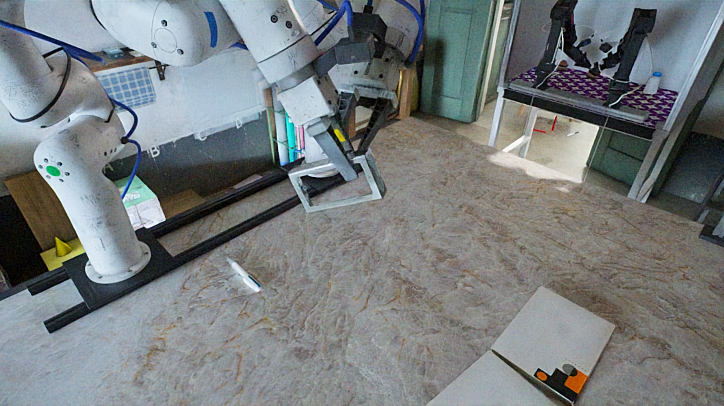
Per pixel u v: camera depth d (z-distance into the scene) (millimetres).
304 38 500
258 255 970
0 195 1975
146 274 883
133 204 2103
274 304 850
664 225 1068
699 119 2509
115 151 815
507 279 910
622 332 798
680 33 2200
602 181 2885
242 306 846
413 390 699
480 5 3140
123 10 457
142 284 889
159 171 2473
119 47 2065
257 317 823
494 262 954
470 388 687
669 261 959
